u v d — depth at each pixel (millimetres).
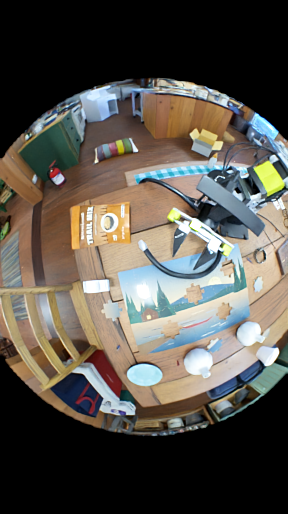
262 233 447
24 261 1171
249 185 232
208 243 296
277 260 431
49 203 1279
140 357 377
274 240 445
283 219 467
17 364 232
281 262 406
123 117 1609
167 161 1364
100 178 1319
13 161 456
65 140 870
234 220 410
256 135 1252
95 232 396
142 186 464
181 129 1289
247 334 309
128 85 1242
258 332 291
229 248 286
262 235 446
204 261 292
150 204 453
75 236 407
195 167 841
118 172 1331
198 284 411
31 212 1266
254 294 410
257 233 168
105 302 404
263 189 203
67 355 977
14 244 1193
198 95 505
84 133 1524
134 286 408
